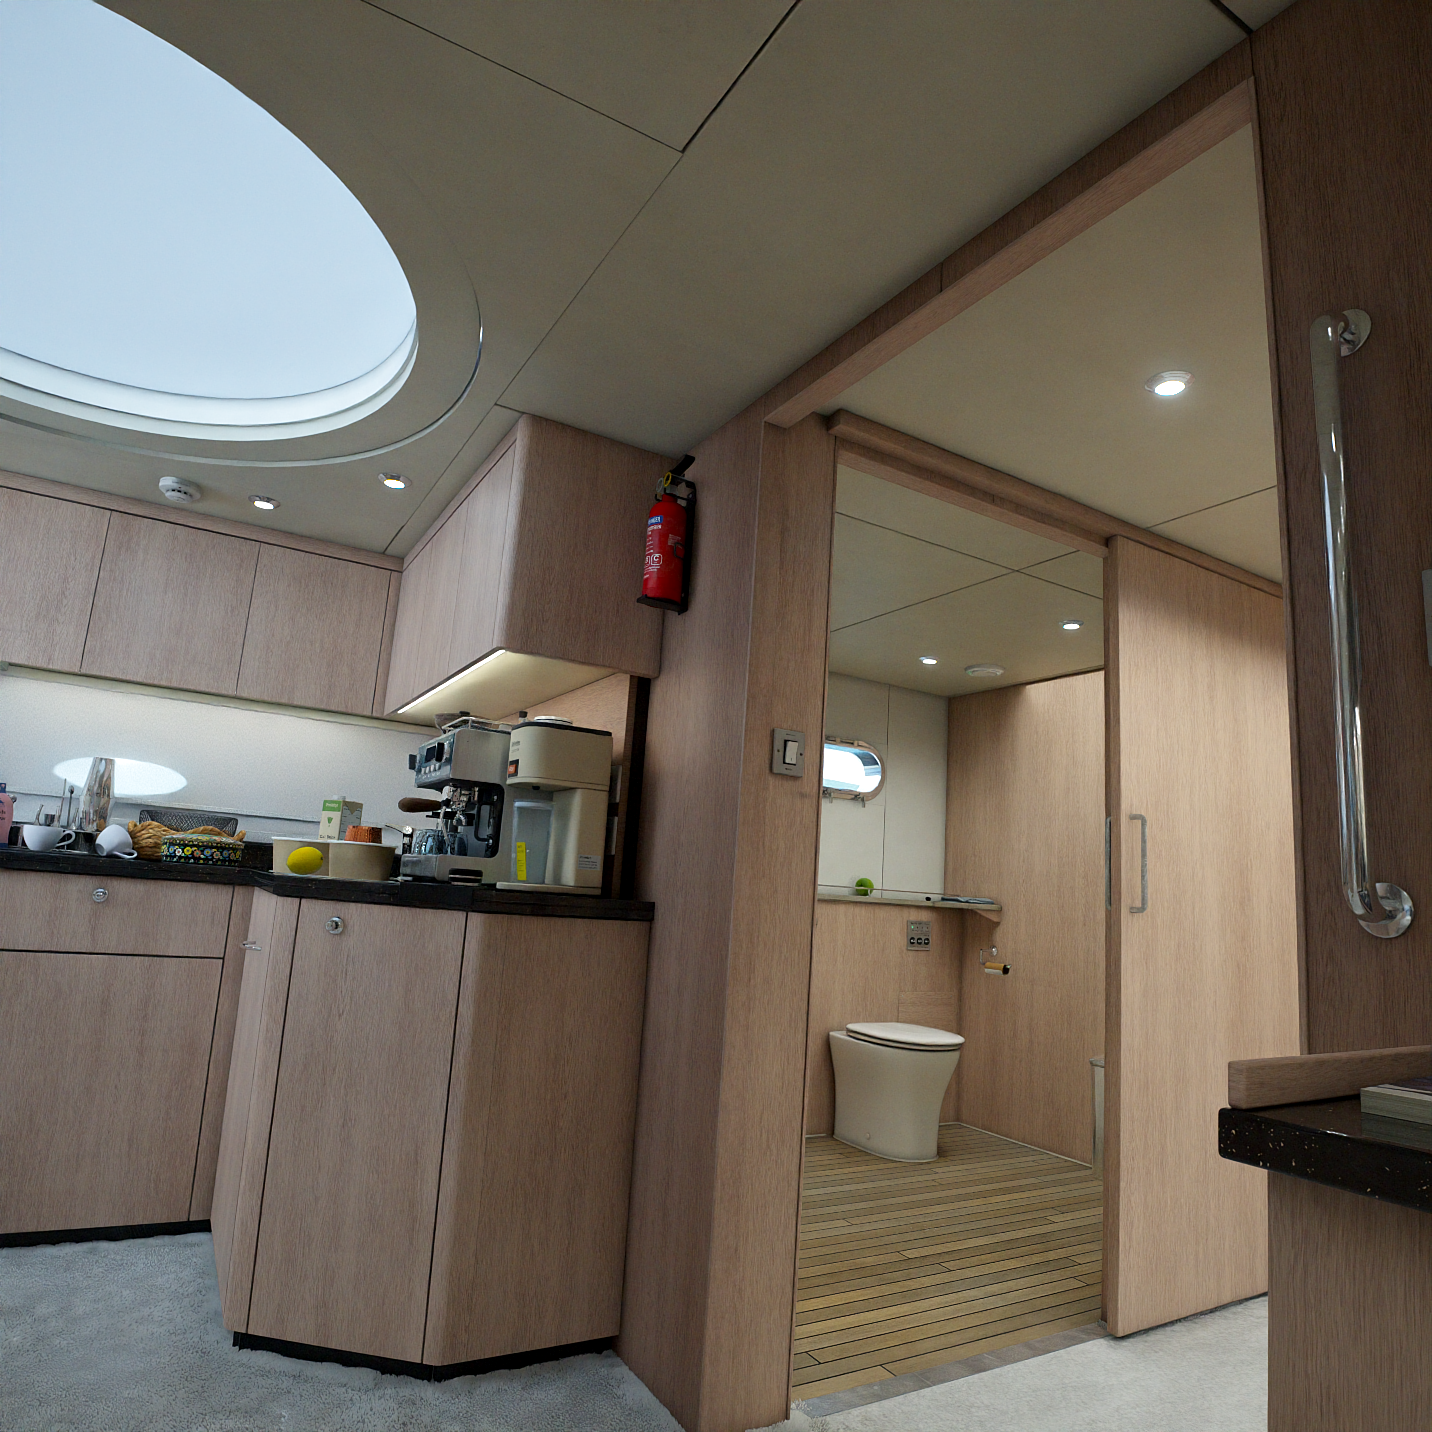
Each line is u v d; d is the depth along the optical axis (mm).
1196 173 1230
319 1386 1624
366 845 1997
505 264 1530
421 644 2588
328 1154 1742
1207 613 2504
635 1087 1902
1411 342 832
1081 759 3784
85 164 1506
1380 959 784
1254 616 2623
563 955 1860
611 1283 1825
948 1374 1832
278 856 2086
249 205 1591
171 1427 1459
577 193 1358
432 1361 1648
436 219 1448
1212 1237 2212
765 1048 1694
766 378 1824
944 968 4121
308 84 1199
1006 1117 3833
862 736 4212
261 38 1131
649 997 1921
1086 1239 2666
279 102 1231
